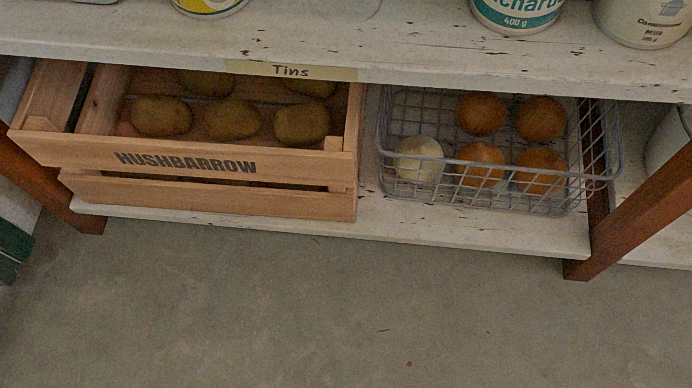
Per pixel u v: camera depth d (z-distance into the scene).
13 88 0.853
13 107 0.856
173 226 0.921
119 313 0.861
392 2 0.458
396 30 0.446
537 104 0.779
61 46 0.452
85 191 0.760
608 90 0.426
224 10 0.451
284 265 0.885
